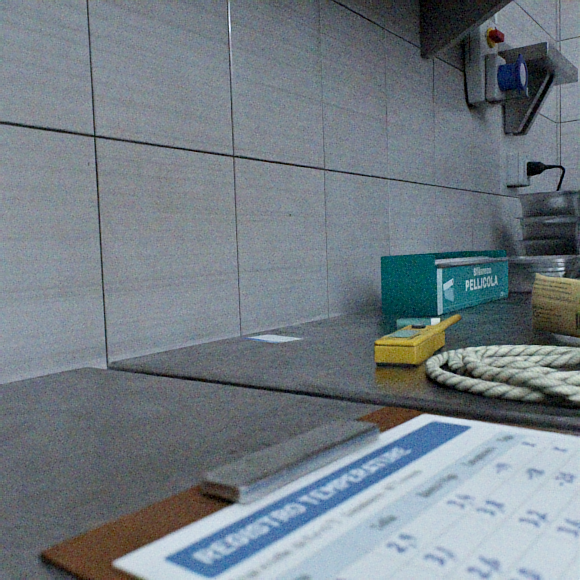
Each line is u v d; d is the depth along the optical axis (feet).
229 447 1.060
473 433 1.046
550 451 0.944
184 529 0.723
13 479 0.944
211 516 0.756
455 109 4.379
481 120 4.798
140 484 0.905
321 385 1.511
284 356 1.935
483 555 0.639
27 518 0.801
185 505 0.799
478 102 4.494
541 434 1.028
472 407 1.276
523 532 0.686
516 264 3.891
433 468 0.890
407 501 0.779
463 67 4.488
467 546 0.659
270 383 1.580
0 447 1.106
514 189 5.479
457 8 3.743
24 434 1.182
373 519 0.732
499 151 5.145
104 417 1.285
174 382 1.606
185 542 0.690
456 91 4.389
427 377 1.559
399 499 0.786
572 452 0.936
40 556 0.686
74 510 0.821
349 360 1.828
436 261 3.081
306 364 1.790
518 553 0.640
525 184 5.280
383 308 2.997
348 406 1.304
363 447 0.994
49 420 1.277
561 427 1.171
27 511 0.823
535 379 1.250
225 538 0.697
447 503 0.769
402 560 0.634
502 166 5.211
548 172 6.372
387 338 1.759
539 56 4.665
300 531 0.707
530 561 0.623
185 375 1.753
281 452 0.902
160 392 1.497
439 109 4.157
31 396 1.503
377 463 0.919
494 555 0.638
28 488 0.905
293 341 2.240
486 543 0.664
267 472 0.823
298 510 0.764
